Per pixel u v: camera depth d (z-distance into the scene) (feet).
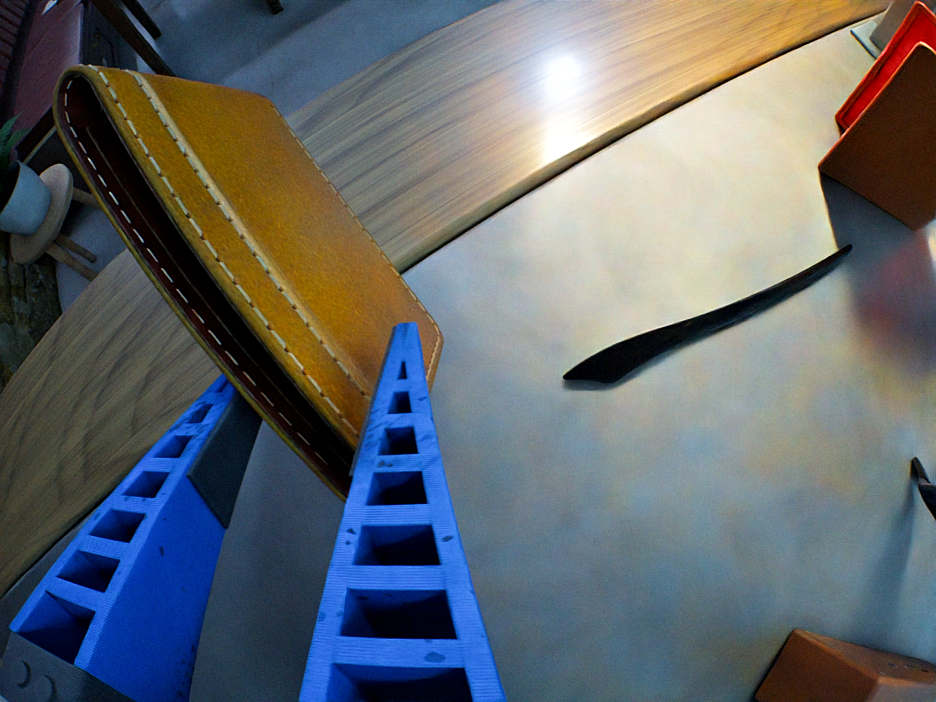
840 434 0.635
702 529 0.635
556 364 0.702
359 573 0.172
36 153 3.597
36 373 0.798
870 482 0.611
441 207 0.765
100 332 0.793
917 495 0.590
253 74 4.780
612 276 0.719
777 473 0.637
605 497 0.660
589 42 0.813
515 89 0.801
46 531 0.726
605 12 0.828
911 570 0.562
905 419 0.621
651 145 0.757
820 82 0.761
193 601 0.212
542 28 0.829
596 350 0.700
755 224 0.714
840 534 0.602
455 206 0.764
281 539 0.687
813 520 0.615
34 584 0.705
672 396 0.677
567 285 0.723
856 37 0.775
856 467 0.620
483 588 0.650
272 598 0.670
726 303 0.695
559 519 0.660
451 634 0.191
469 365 0.713
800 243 0.701
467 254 0.746
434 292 0.739
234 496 0.273
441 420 0.702
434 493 0.206
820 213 0.707
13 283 3.759
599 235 0.733
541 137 0.776
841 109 0.704
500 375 0.706
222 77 4.843
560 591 0.639
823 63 0.771
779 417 0.653
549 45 0.817
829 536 0.605
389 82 0.829
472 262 0.743
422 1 4.761
